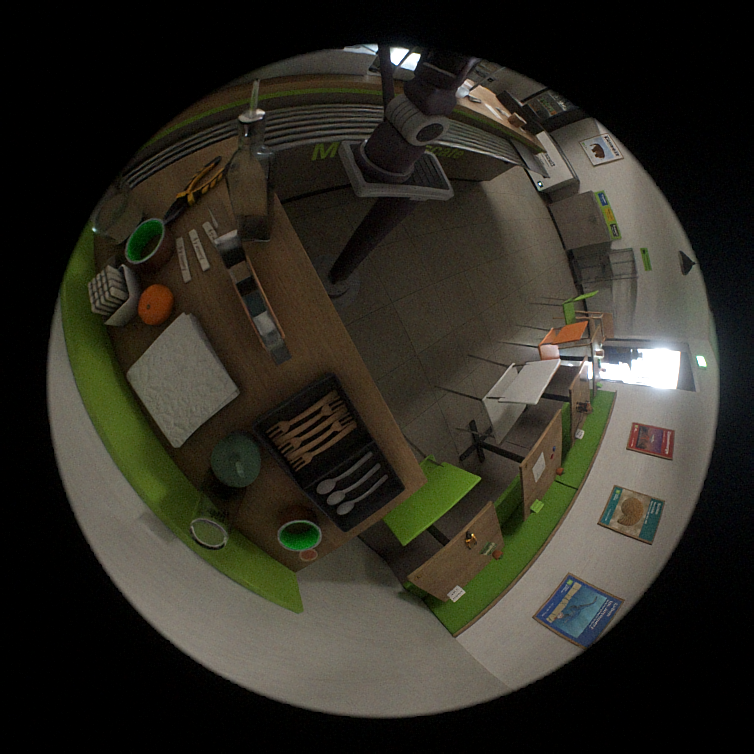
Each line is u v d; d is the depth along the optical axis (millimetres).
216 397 292
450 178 1521
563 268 2745
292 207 1068
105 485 111
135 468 175
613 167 1071
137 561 92
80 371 111
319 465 404
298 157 659
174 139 181
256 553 333
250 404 344
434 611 1160
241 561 272
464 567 996
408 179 346
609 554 777
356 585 673
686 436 776
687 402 946
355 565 873
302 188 934
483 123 660
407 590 1216
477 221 1737
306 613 308
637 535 683
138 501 159
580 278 2933
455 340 1698
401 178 320
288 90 243
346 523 424
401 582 1286
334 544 436
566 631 480
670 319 1608
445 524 1641
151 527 155
